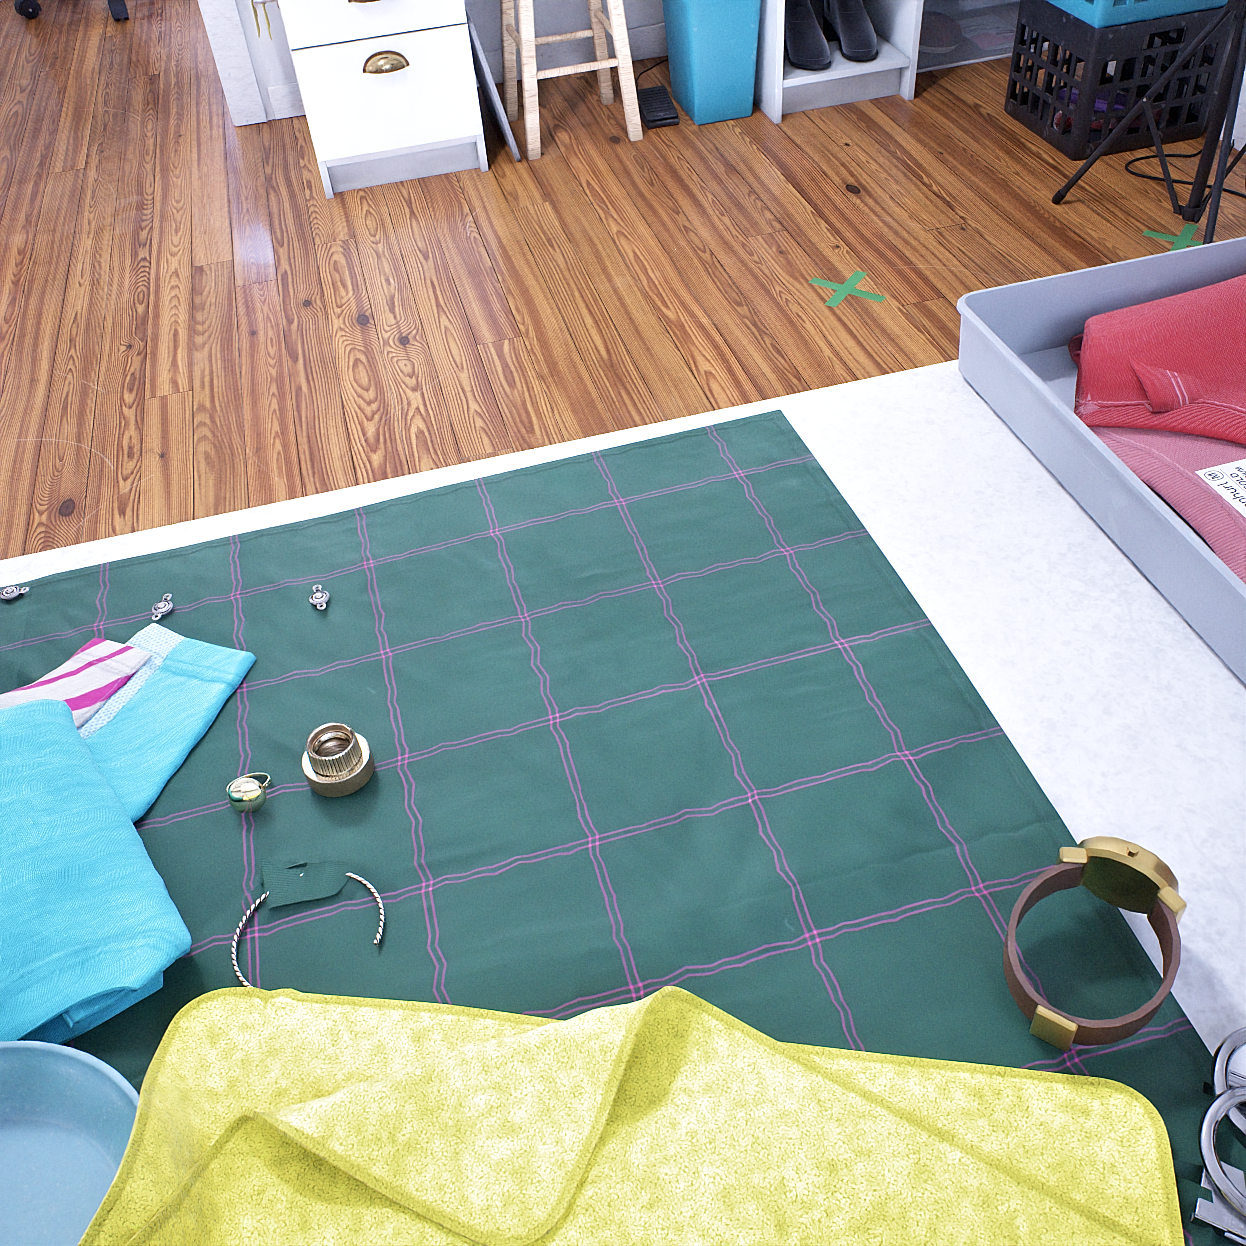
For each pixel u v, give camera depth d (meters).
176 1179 0.384
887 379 0.735
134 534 0.672
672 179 2.762
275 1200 0.396
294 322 2.392
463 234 2.628
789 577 0.608
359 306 2.422
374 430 2.093
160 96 3.390
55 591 0.638
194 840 0.512
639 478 0.677
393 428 2.094
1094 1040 0.412
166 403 2.203
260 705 0.567
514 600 0.609
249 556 0.649
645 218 2.625
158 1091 0.409
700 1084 0.415
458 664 0.578
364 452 2.046
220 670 0.580
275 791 0.528
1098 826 0.487
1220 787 0.497
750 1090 0.412
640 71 3.281
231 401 2.193
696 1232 0.380
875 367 2.132
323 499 0.684
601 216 2.647
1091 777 0.506
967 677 0.550
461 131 2.769
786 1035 0.430
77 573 0.649
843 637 0.574
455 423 2.092
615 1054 0.410
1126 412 0.661
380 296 2.447
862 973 0.446
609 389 2.138
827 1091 0.410
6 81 3.571
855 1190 0.386
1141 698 0.535
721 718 0.542
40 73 3.604
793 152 2.825
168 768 0.538
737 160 2.814
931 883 0.472
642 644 0.580
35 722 0.522
